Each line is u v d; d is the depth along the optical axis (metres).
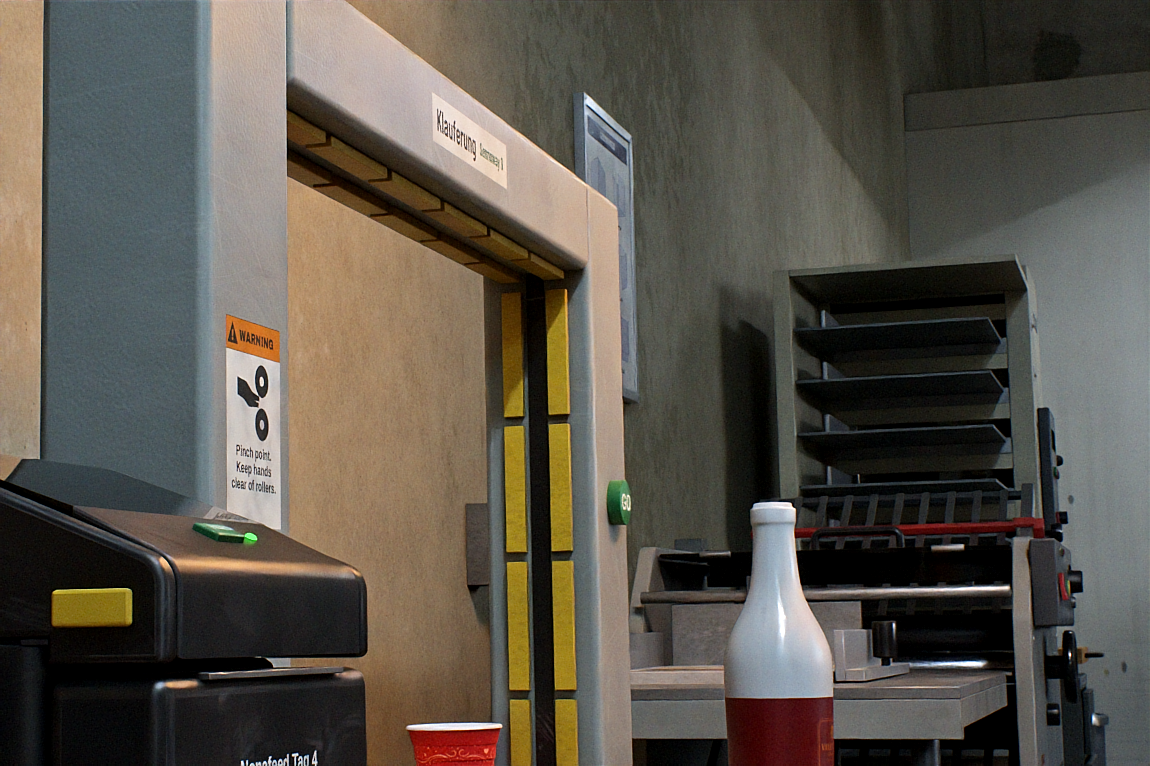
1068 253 7.671
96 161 1.097
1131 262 7.594
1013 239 7.742
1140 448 7.510
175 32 1.090
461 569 2.611
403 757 2.376
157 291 1.076
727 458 4.273
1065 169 7.709
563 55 3.220
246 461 1.098
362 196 1.459
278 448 1.139
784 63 5.263
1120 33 12.484
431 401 2.538
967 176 7.825
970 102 7.833
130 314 1.079
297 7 1.202
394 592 2.379
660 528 3.664
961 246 7.802
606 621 1.788
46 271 1.100
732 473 4.314
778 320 4.241
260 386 1.120
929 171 7.874
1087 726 5.881
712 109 4.332
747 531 4.435
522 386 1.805
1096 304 7.618
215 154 1.084
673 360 3.841
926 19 9.011
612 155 3.424
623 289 3.443
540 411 1.804
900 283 4.350
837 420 4.354
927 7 9.088
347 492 2.258
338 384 2.251
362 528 2.295
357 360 2.309
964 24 11.065
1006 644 2.809
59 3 1.115
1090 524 7.537
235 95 1.112
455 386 2.629
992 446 4.441
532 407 1.807
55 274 1.097
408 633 2.415
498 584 1.800
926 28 8.987
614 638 1.811
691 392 3.975
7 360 1.602
